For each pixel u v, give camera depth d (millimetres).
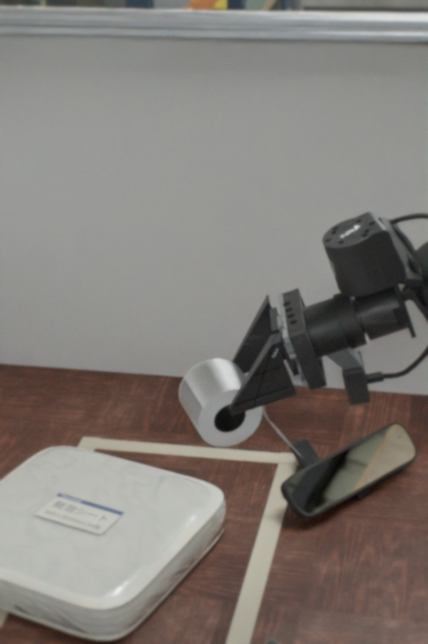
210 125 1908
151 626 1537
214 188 1950
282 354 1434
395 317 1349
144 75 1896
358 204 1914
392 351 2006
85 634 1512
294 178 1917
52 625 1530
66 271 2061
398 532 1696
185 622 1542
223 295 2023
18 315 2114
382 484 1800
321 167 1901
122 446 1910
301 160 1903
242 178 1934
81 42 1894
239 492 1791
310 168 1905
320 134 1880
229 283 2012
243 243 1979
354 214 1922
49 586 1518
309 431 1935
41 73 1927
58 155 1978
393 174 1884
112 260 2036
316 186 1915
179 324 2061
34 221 2035
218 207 1961
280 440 1914
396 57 1810
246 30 1808
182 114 1910
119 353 2107
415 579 1605
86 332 2102
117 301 2066
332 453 1877
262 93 1871
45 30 1865
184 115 1910
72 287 2072
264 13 1815
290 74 1851
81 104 1935
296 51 1835
